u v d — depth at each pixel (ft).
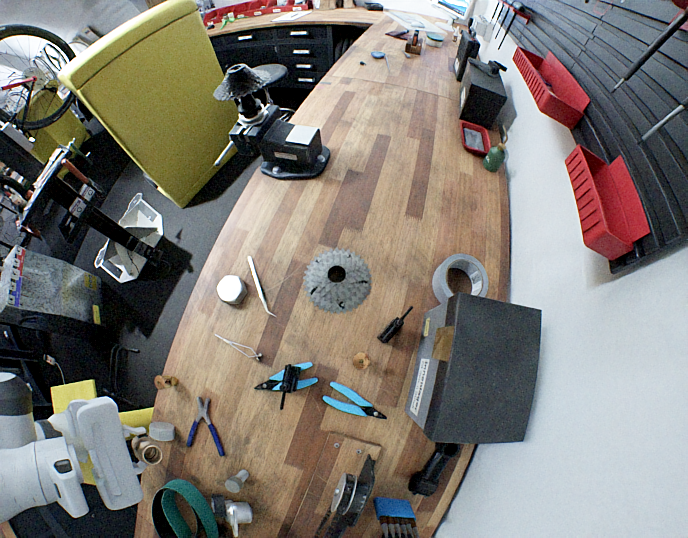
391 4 4.301
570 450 0.519
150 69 2.603
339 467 1.136
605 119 0.609
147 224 5.150
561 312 0.973
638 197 0.449
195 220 5.122
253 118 1.575
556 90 0.987
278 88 7.022
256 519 1.007
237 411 1.325
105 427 0.652
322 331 1.507
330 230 1.761
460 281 1.582
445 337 1.016
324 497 1.054
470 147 1.946
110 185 5.985
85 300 3.823
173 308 4.376
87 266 4.872
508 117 2.063
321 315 1.544
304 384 1.360
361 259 1.665
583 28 0.546
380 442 1.234
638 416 0.300
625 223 0.525
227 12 4.868
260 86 1.313
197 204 5.291
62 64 5.747
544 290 1.184
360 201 1.842
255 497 1.086
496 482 0.833
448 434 0.783
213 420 1.297
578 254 0.925
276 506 1.062
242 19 4.589
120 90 2.373
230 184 5.442
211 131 4.729
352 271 1.548
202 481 1.109
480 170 1.942
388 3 4.290
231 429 1.278
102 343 4.070
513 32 1.572
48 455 0.330
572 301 0.903
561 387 0.773
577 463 0.444
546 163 1.331
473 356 0.896
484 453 1.101
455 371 0.880
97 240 5.172
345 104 2.327
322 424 1.293
